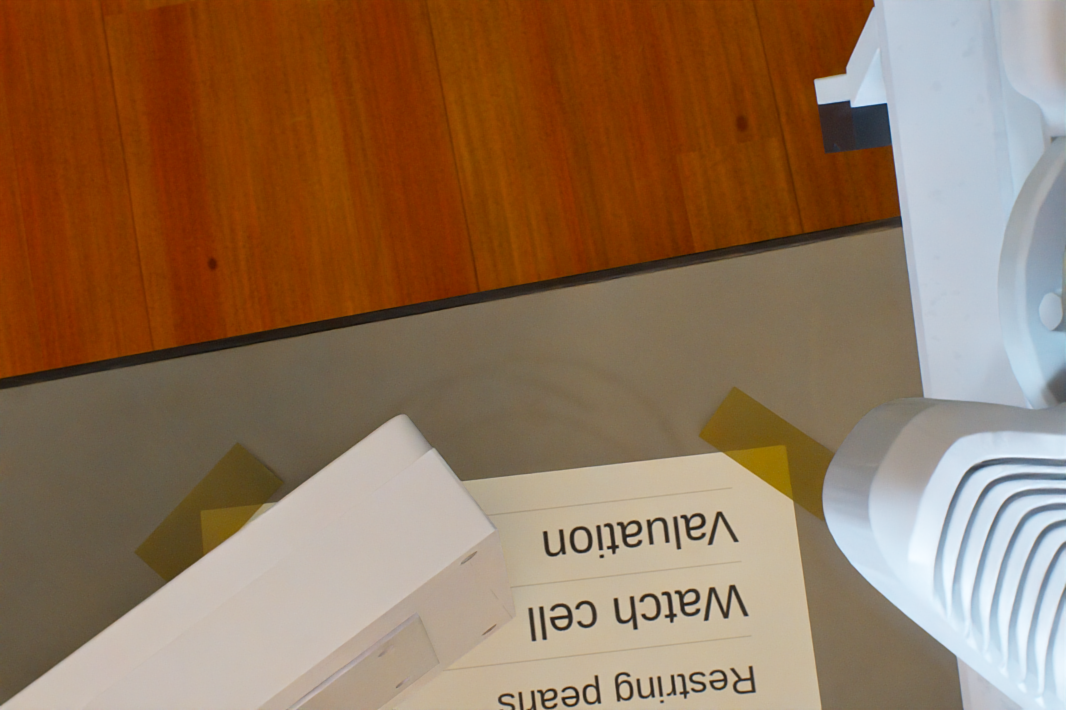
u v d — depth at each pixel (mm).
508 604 661
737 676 678
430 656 642
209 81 1637
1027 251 417
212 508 692
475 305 704
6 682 683
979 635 372
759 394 696
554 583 685
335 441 696
